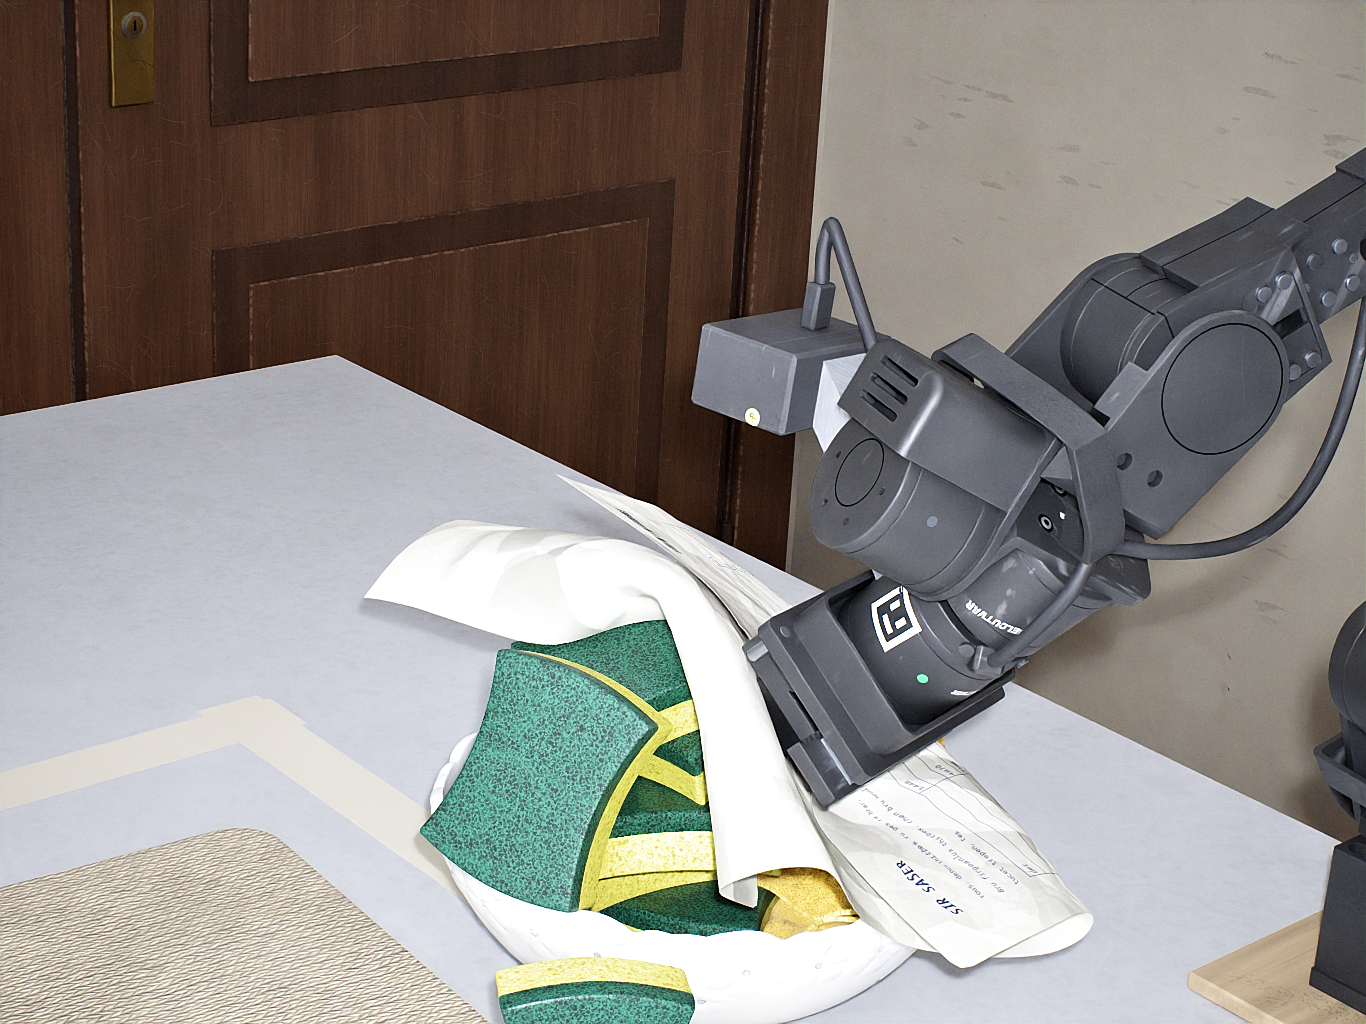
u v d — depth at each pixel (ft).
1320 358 3.033
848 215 10.096
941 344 9.858
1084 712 9.682
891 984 3.640
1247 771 9.150
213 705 4.350
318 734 4.270
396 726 4.314
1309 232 2.988
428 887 3.821
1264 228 3.028
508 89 8.981
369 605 4.777
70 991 3.480
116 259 8.163
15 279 7.892
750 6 9.651
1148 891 3.933
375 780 4.128
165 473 5.353
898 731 3.127
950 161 9.635
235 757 4.176
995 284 9.588
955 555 2.973
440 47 8.720
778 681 3.252
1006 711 4.504
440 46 8.719
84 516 5.107
